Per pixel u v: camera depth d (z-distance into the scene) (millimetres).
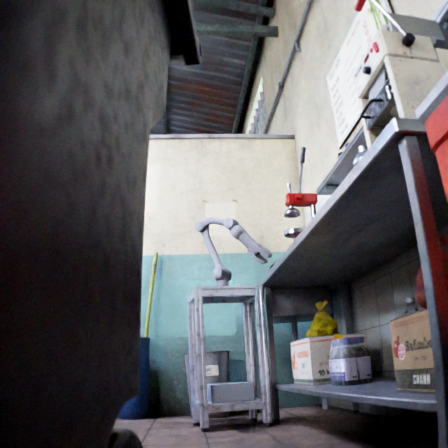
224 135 3894
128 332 520
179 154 3810
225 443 1830
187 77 6166
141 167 611
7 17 259
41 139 306
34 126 294
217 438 1984
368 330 2443
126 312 516
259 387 3285
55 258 329
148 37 652
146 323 3220
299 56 3669
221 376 2914
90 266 405
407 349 1155
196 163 3799
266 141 3929
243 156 3861
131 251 550
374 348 2355
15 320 262
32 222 292
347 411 2632
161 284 3457
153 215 3621
